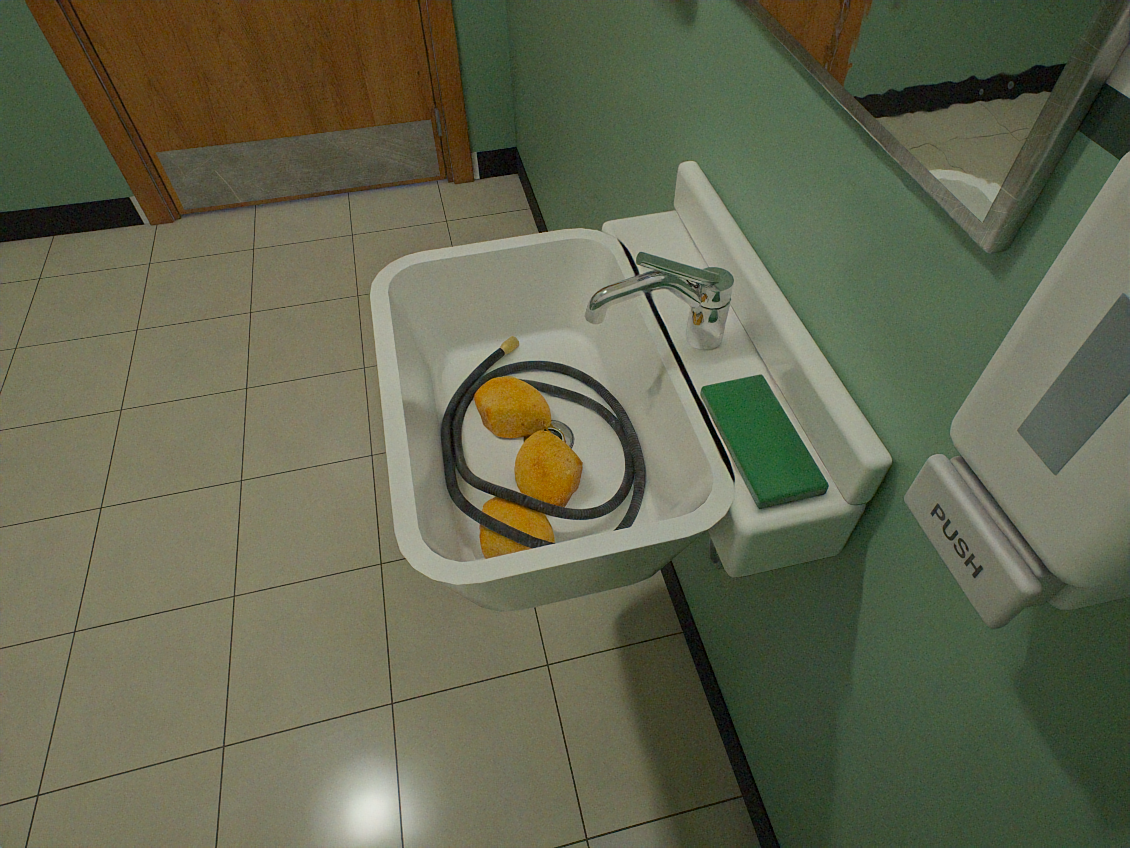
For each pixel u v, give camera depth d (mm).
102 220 2349
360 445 1795
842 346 679
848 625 776
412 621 1498
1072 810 513
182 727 1375
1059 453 336
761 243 803
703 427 738
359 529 1641
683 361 799
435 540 709
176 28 2009
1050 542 353
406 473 707
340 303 2134
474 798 1288
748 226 827
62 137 2146
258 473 1745
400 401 767
